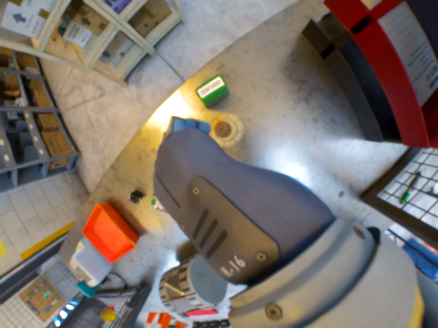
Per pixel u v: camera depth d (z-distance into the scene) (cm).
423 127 9.7
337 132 26.6
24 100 109.4
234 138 29.9
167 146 6.4
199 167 5.4
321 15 19.8
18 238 73.7
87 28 60.1
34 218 98.2
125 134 144.0
